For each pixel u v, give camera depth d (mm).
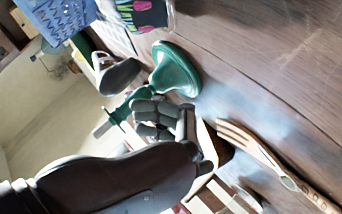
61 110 2280
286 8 98
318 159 162
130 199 97
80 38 643
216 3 142
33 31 1472
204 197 882
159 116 208
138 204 102
